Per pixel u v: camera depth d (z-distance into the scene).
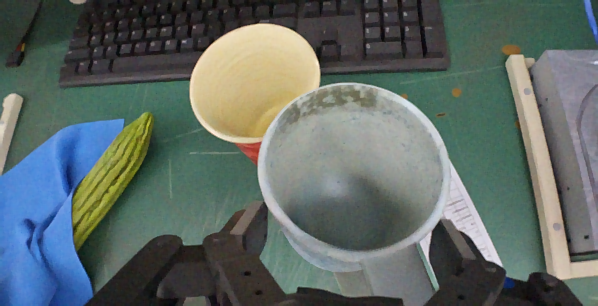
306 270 0.281
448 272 0.126
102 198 0.305
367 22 0.332
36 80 0.406
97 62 0.370
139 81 0.366
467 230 0.271
